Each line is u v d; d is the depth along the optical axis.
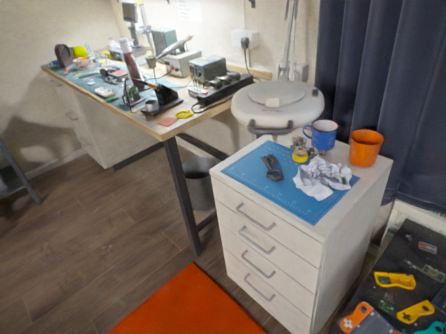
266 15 1.247
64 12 2.032
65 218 1.855
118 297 1.371
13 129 2.073
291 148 1.012
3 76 1.925
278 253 0.888
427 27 0.785
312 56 1.177
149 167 2.235
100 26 2.225
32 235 1.760
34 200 2.039
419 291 0.814
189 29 1.672
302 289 0.883
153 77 1.562
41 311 1.351
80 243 1.670
